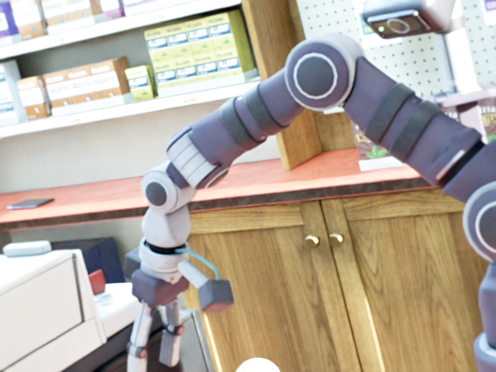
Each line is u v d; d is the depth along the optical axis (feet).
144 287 3.470
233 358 9.423
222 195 8.884
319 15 9.149
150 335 4.414
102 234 11.234
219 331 9.419
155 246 3.441
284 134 9.123
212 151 3.228
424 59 8.838
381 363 8.614
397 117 2.985
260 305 9.100
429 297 8.226
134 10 9.588
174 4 9.361
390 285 8.376
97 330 4.178
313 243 8.496
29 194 11.357
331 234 8.505
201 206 9.017
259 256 8.958
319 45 3.007
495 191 2.884
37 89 10.468
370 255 8.393
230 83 9.288
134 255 3.553
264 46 9.011
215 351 9.501
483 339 3.100
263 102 3.138
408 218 8.125
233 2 8.961
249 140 3.184
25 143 11.438
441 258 8.076
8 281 3.868
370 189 8.127
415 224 8.109
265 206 8.763
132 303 4.367
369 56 9.015
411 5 3.719
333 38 3.048
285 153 9.122
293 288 8.870
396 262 8.289
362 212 8.302
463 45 3.969
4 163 11.690
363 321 8.583
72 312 4.084
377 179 8.078
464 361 8.226
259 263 8.978
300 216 8.612
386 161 8.320
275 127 3.152
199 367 4.592
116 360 4.220
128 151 10.726
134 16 9.535
